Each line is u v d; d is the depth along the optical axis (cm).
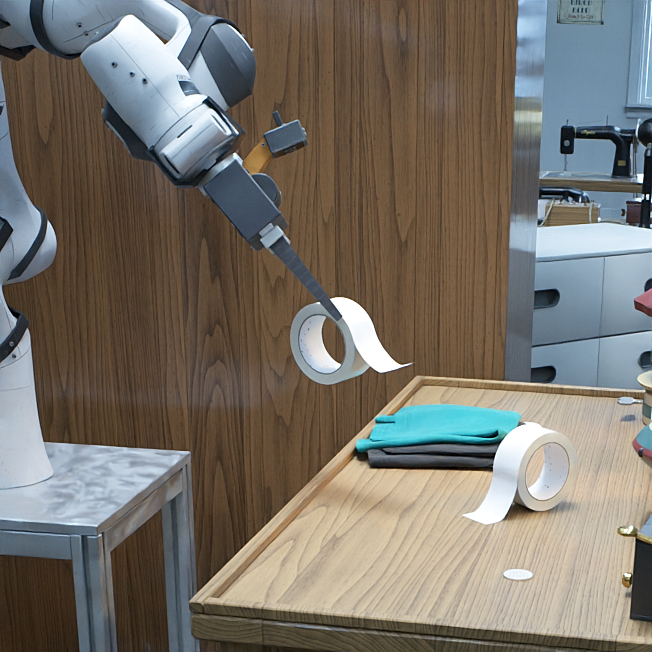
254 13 214.1
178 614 233.5
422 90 213.8
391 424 190.0
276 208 150.0
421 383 217.7
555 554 146.6
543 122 1105.5
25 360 203.1
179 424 240.6
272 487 241.8
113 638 199.6
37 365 241.4
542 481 163.5
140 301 233.9
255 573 139.1
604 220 439.1
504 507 157.3
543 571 141.7
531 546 148.8
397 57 212.7
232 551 247.5
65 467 215.9
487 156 215.5
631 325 295.1
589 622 129.3
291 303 229.4
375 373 231.2
